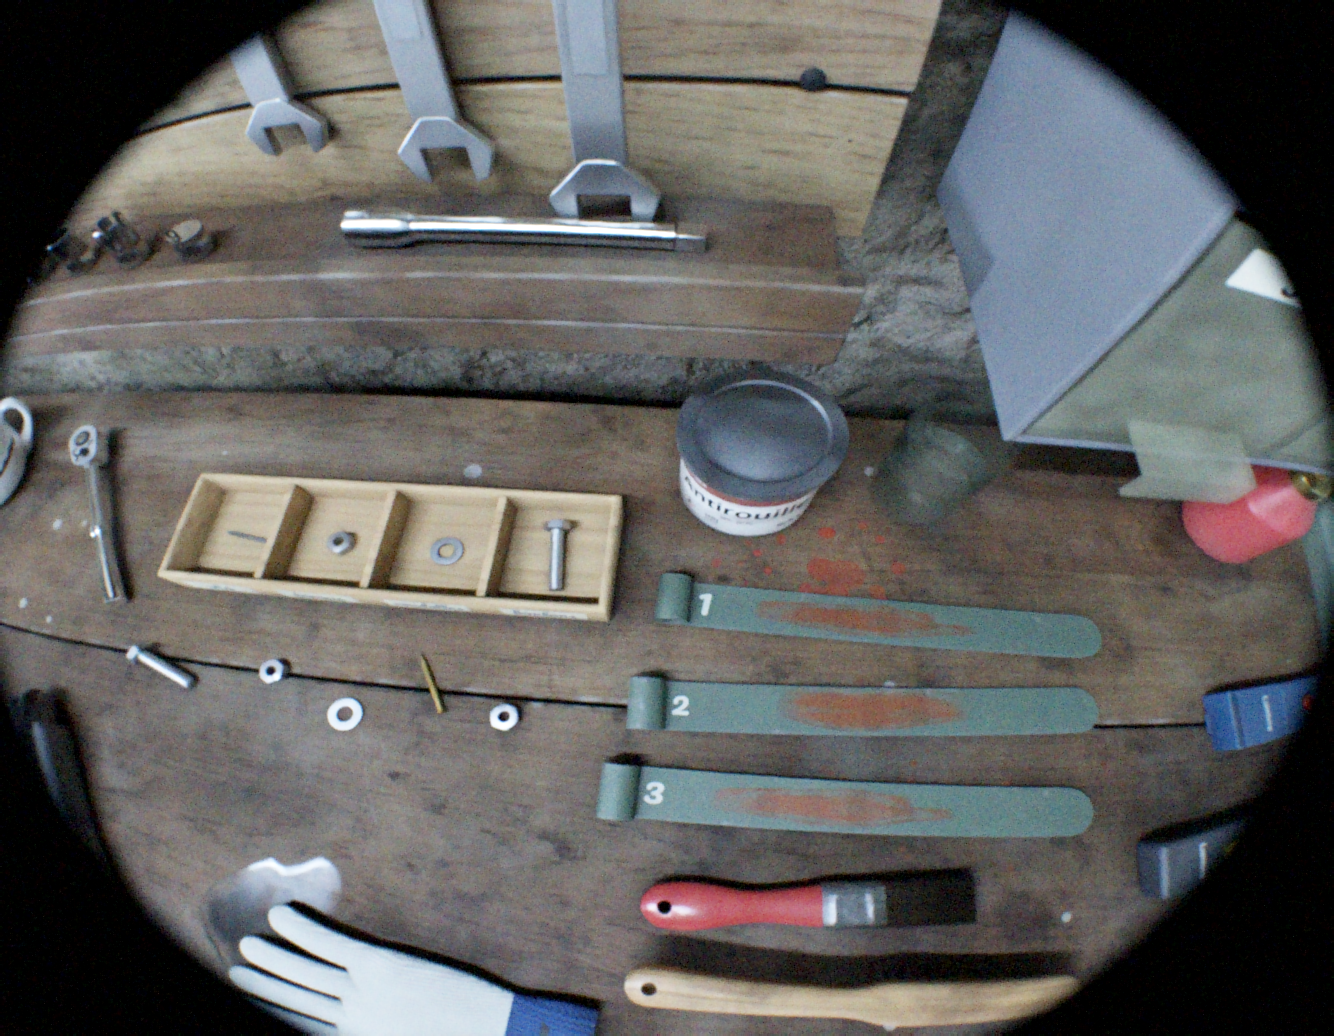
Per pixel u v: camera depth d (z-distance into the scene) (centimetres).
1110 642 39.7
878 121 21.0
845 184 24.0
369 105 21.4
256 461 47.2
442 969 30.4
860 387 47.4
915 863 33.8
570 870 34.1
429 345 23.9
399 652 40.1
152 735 37.3
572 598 41.1
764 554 43.1
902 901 31.6
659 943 32.2
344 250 24.3
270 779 36.2
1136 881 32.4
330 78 20.1
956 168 23.3
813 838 34.7
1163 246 11.8
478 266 20.0
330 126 22.3
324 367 48.2
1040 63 15.8
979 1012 26.8
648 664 39.6
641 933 32.4
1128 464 46.2
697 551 43.2
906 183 29.0
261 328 23.1
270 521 44.1
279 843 34.4
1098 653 39.3
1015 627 40.0
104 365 48.7
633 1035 29.7
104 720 37.6
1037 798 34.9
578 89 18.3
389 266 20.2
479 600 38.2
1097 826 34.2
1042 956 30.7
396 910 32.9
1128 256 13.1
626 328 22.1
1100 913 31.6
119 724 37.5
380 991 29.4
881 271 35.4
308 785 36.1
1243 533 38.3
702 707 38.0
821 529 43.8
